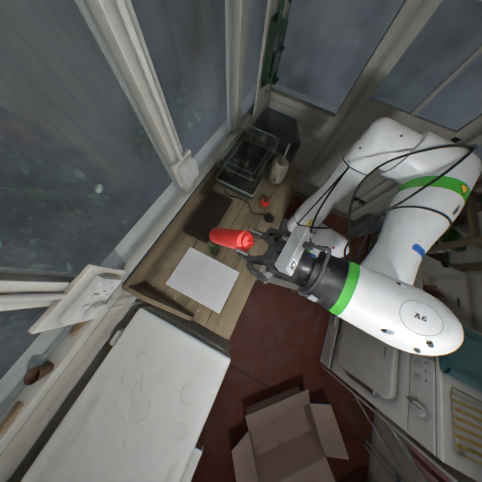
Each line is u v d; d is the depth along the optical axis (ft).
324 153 4.716
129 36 0.988
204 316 2.195
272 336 4.623
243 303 2.305
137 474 1.637
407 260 1.067
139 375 1.924
